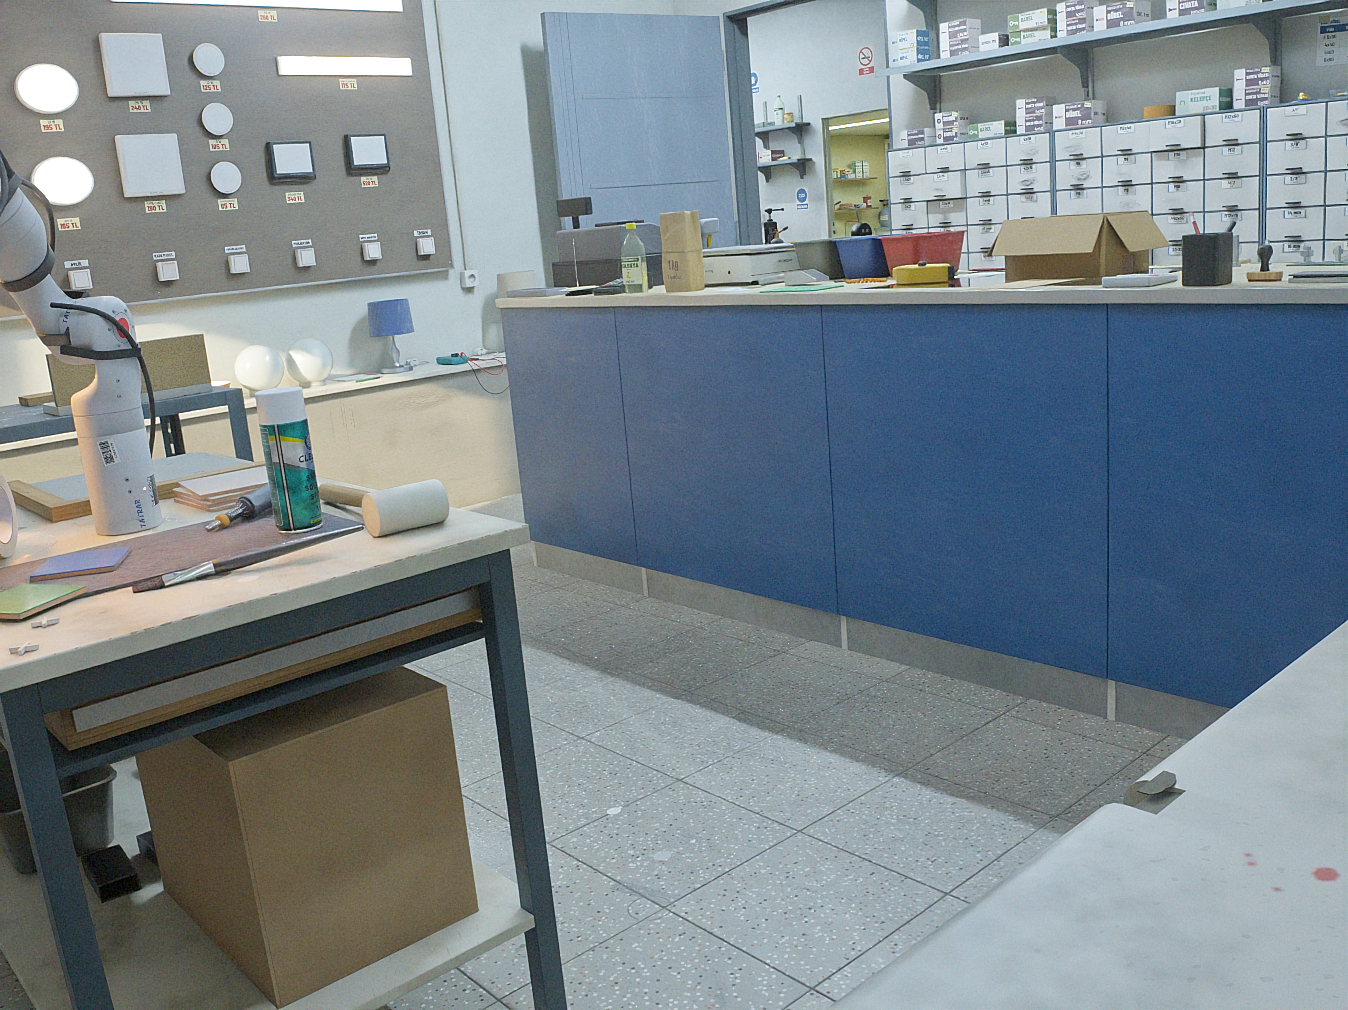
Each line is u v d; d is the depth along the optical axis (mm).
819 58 10023
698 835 2212
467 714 2875
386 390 4823
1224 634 2281
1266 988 304
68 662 1166
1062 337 2407
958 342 2599
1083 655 2531
